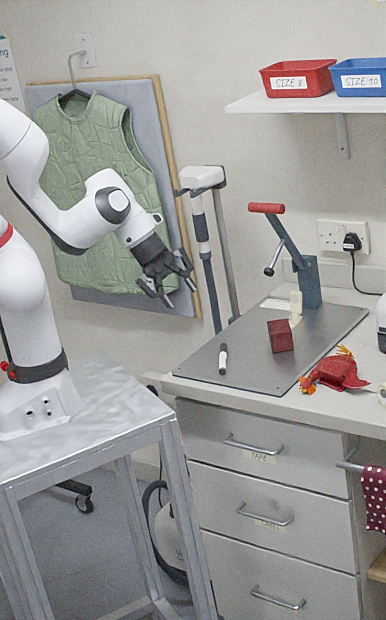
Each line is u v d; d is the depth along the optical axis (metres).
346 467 1.841
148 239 2.071
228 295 2.742
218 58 2.402
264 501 2.152
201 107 2.506
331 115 2.272
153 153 2.618
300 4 2.189
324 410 1.899
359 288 2.418
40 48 2.776
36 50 2.789
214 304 2.449
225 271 2.497
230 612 2.427
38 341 1.910
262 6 2.254
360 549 2.069
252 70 2.355
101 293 3.010
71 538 3.123
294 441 2.009
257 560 2.263
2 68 2.911
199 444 2.206
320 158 2.346
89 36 2.632
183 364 2.168
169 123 2.598
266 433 2.051
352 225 2.349
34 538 3.156
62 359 1.964
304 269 2.290
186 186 2.333
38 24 2.738
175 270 2.107
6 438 1.932
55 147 2.770
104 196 1.971
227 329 2.303
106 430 1.911
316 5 2.164
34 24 2.748
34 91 2.802
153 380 3.052
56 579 2.929
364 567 2.101
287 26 2.237
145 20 2.491
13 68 2.881
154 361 3.068
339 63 2.055
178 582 2.820
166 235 2.676
